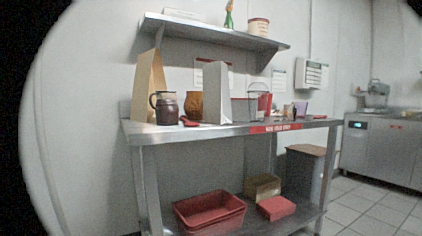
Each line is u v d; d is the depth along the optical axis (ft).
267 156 5.308
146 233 3.109
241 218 3.277
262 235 3.189
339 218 4.809
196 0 3.486
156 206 1.916
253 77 4.572
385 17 7.147
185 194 4.105
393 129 5.892
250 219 3.660
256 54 4.504
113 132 3.138
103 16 2.704
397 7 6.580
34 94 2.357
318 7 5.485
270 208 3.704
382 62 7.637
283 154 5.670
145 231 3.160
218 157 4.414
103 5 2.656
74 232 2.950
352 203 5.561
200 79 3.831
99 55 2.807
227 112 2.377
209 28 3.010
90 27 2.637
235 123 2.522
